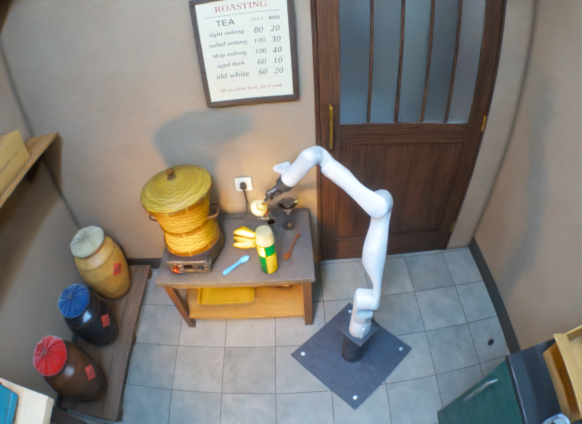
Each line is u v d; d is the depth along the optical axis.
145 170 1.708
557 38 0.987
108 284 1.826
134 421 1.432
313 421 1.462
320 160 1.283
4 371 1.010
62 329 1.618
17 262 1.313
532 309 1.407
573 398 0.578
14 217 1.323
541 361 0.774
